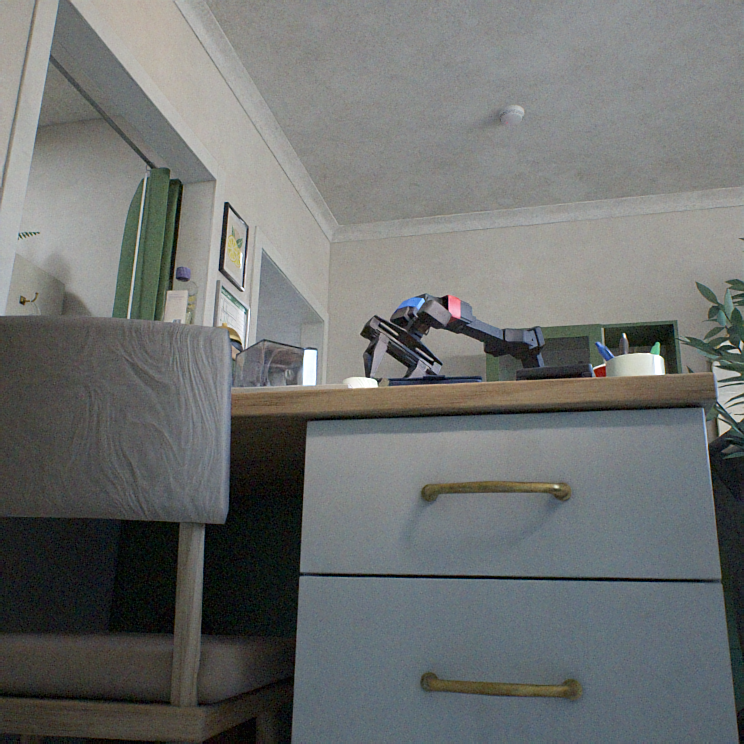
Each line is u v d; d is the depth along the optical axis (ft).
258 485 4.313
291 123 11.661
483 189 13.349
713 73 10.347
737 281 4.585
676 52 9.979
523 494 2.467
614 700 2.235
